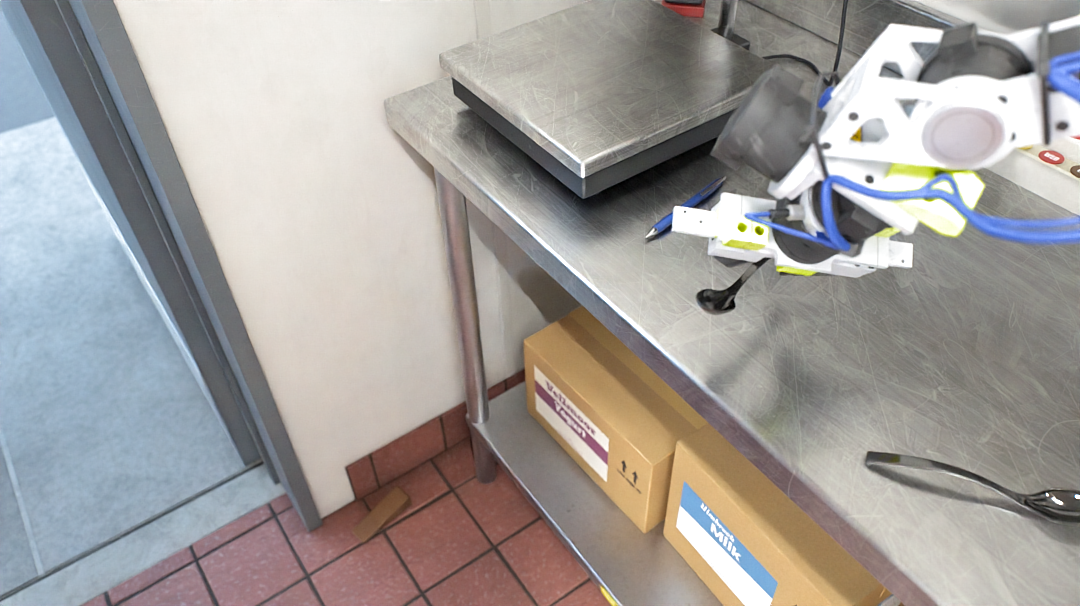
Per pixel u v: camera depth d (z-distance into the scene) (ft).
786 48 3.853
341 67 3.659
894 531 2.089
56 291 7.053
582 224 2.982
